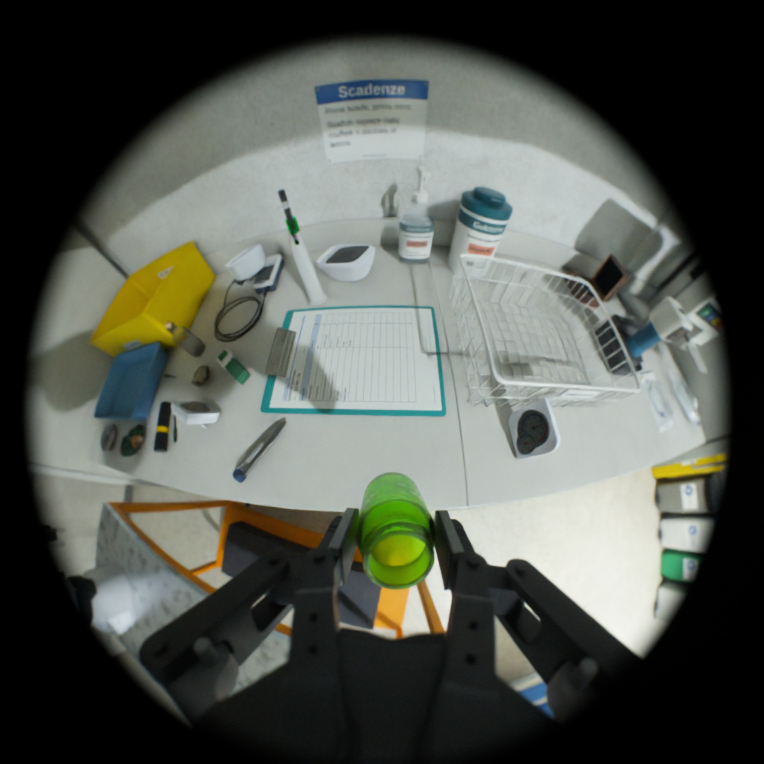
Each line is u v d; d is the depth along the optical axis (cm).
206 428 31.1
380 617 70.0
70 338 22.5
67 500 49.5
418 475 27.7
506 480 26.7
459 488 26.8
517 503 103.0
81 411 27.4
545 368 32.9
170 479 27.9
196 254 37.8
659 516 82.3
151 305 28.1
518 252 43.9
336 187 33.8
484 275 41.9
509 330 35.9
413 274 41.9
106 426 32.3
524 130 18.3
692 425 25.5
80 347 26.0
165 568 26.5
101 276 28.1
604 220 28.3
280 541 78.4
